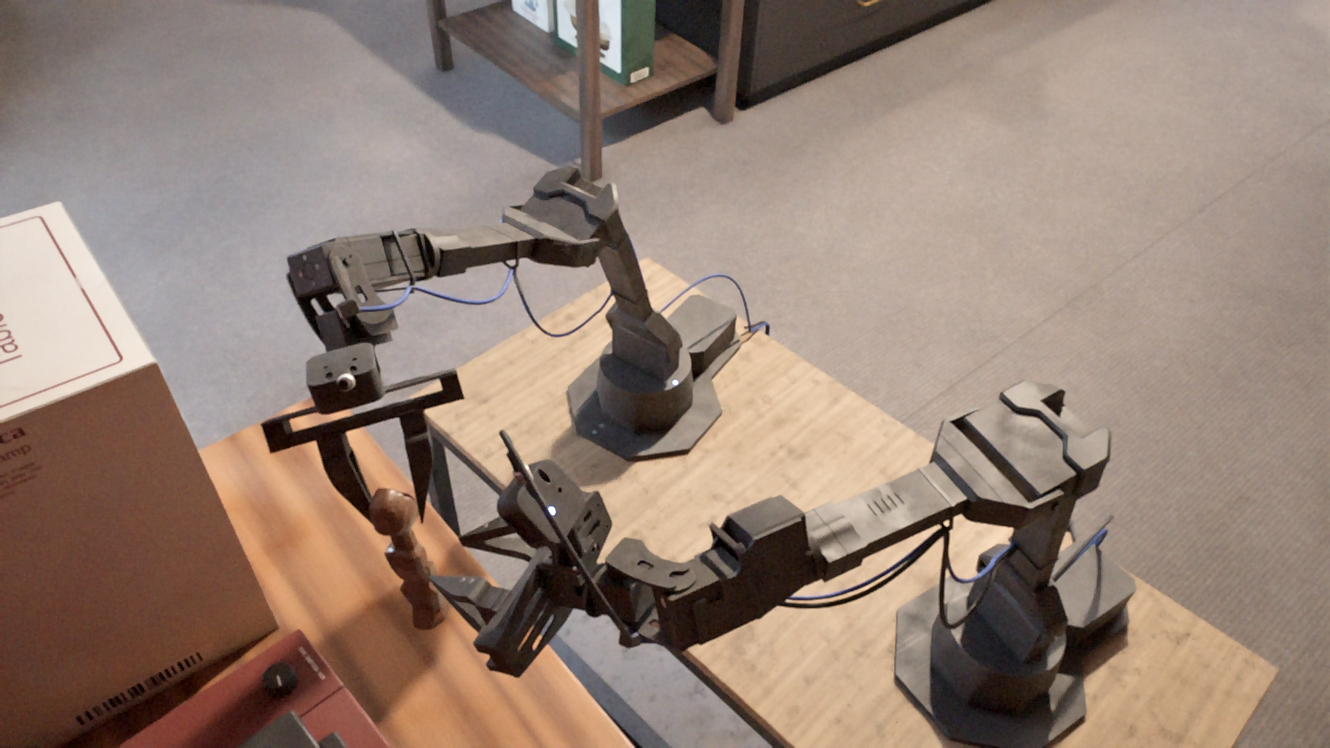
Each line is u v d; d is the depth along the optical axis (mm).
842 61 3640
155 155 3085
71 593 904
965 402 2459
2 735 954
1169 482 2301
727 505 1270
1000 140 3330
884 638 1143
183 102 3307
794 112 3415
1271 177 3220
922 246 2903
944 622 842
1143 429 2416
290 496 1237
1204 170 3238
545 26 3349
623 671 1641
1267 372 2574
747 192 3067
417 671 1077
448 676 1074
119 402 819
